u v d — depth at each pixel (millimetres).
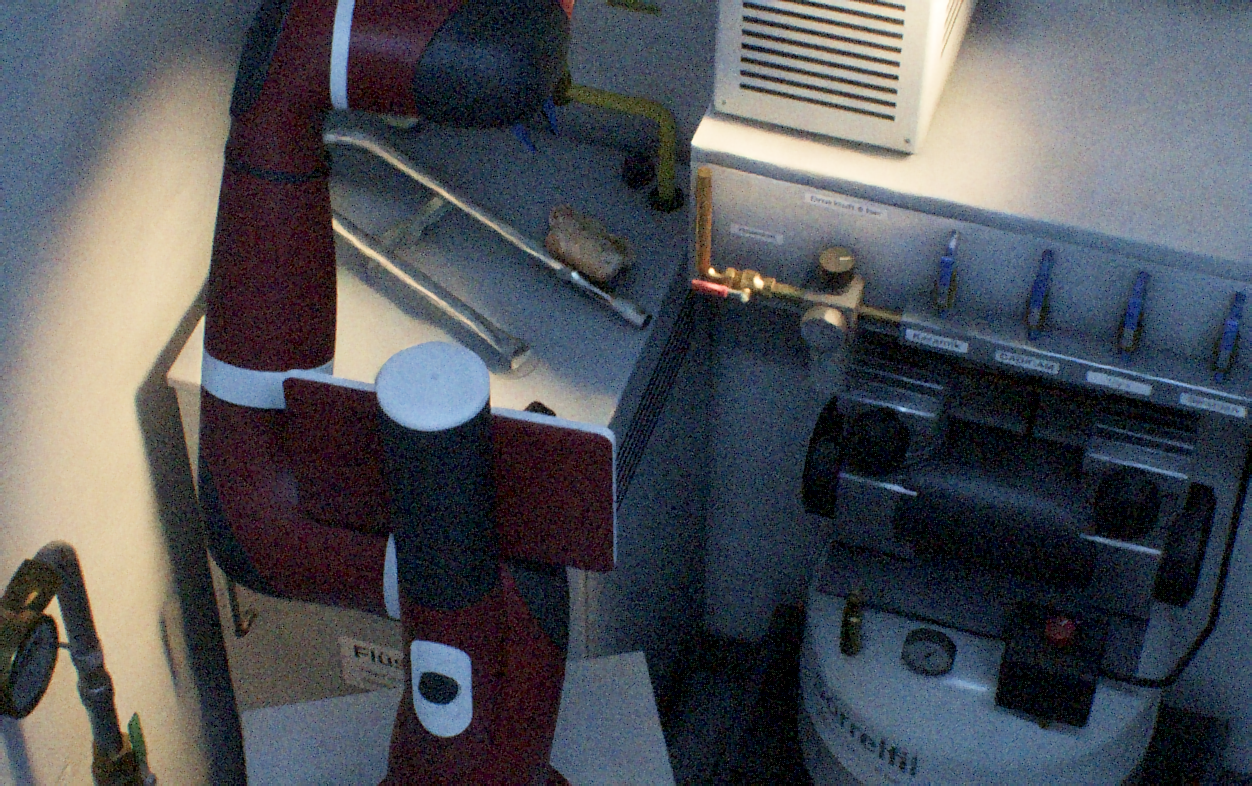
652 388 2765
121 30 2444
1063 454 2660
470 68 1953
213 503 2102
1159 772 3147
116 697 2816
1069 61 2360
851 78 2217
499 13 1965
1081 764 2746
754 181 2298
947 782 2755
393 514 1938
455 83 1958
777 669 3251
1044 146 2284
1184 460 2519
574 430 1887
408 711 2106
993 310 2316
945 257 2238
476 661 2033
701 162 2304
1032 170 2263
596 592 2733
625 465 2725
